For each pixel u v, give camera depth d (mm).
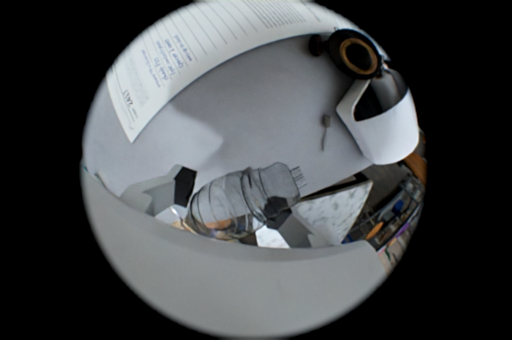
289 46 88
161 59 79
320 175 161
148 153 130
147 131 118
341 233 425
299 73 103
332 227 355
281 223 79
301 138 136
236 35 78
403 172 1362
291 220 74
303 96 115
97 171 130
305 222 70
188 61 87
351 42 50
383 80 66
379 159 110
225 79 104
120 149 121
